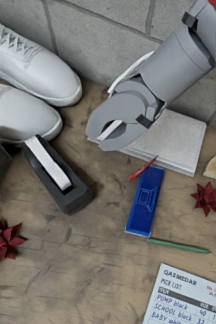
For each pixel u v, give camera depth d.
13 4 0.494
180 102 0.618
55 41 0.551
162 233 0.515
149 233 0.491
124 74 0.325
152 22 0.446
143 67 0.310
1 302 0.405
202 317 0.463
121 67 0.567
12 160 0.494
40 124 0.485
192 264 0.504
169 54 0.285
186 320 0.454
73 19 0.487
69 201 0.435
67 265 0.449
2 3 0.499
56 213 0.480
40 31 0.537
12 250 0.430
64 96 0.546
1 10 0.515
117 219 0.504
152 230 0.512
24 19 0.520
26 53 0.507
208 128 0.657
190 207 0.553
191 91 0.574
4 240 0.436
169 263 0.494
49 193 0.492
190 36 0.270
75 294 0.434
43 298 0.421
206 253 0.520
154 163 0.574
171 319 0.449
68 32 0.519
